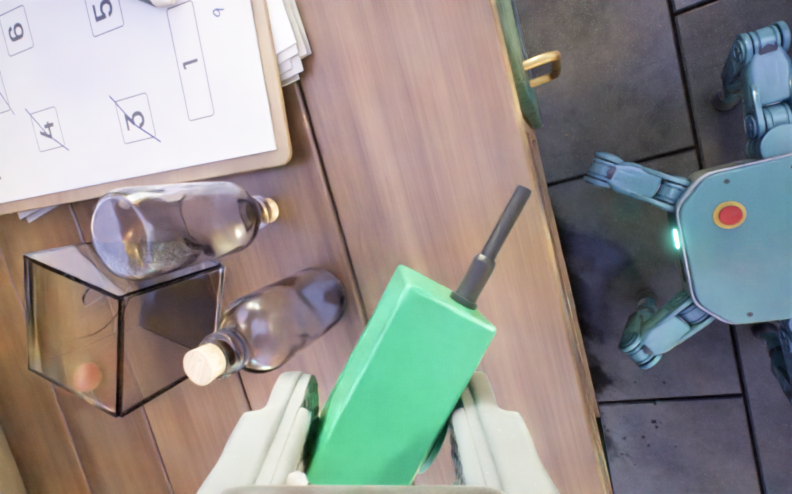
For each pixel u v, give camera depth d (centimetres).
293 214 26.4
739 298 76.4
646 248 103.9
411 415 11.2
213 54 24.3
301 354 28.3
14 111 31.4
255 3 22.9
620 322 109.3
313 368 28.2
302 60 24.1
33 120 30.9
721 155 94.9
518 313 22.6
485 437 10.1
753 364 100.8
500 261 22.4
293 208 26.3
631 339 87.2
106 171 29.3
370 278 25.3
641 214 102.8
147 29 25.6
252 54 23.4
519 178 21.2
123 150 28.3
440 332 11.0
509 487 8.5
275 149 24.2
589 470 22.9
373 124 23.4
